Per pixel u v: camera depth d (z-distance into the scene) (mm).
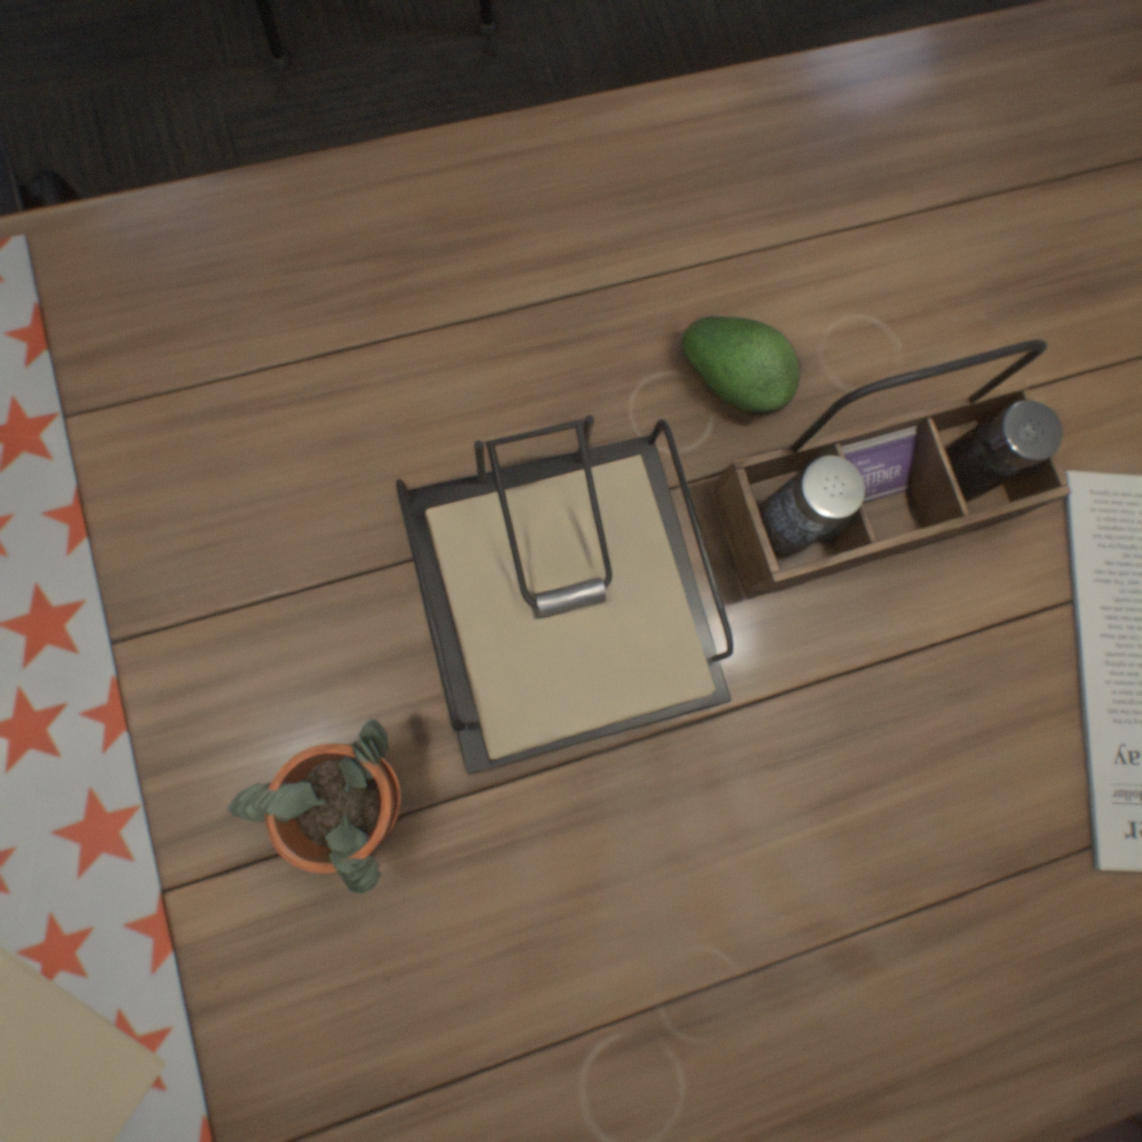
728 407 593
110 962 488
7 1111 468
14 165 1564
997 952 535
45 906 491
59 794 503
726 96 644
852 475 483
